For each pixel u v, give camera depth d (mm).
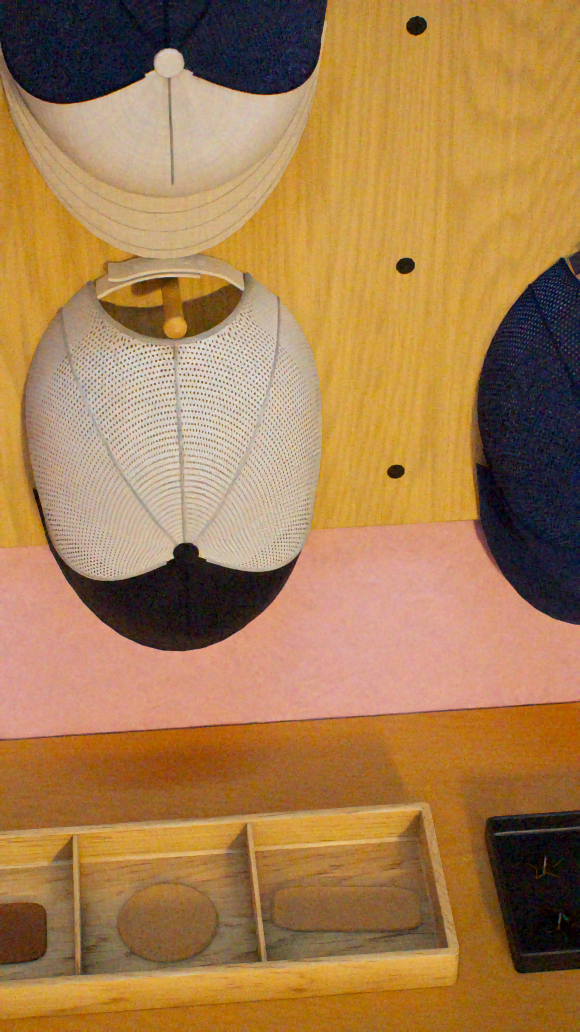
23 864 1249
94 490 1198
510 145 1081
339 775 1316
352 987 1175
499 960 1199
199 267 1091
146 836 1245
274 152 1057
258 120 937
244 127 935
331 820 1252
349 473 1208
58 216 1081
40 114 945
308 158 1074
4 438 1168
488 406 1159
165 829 1243
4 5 938
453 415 1189
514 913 1222
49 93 930
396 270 1123
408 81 1052
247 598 1114
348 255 1114
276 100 938
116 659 1308
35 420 1118
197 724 1352
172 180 946
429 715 1359
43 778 1313
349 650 1323
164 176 945
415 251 1116
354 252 1113
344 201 1092
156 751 1332
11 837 1234
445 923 1183
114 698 1330
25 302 1112
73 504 1097
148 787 1307
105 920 1216
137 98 919
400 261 1119
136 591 1102
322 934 1209
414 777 1315
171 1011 1169
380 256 1116
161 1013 1168
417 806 1254
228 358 1075
